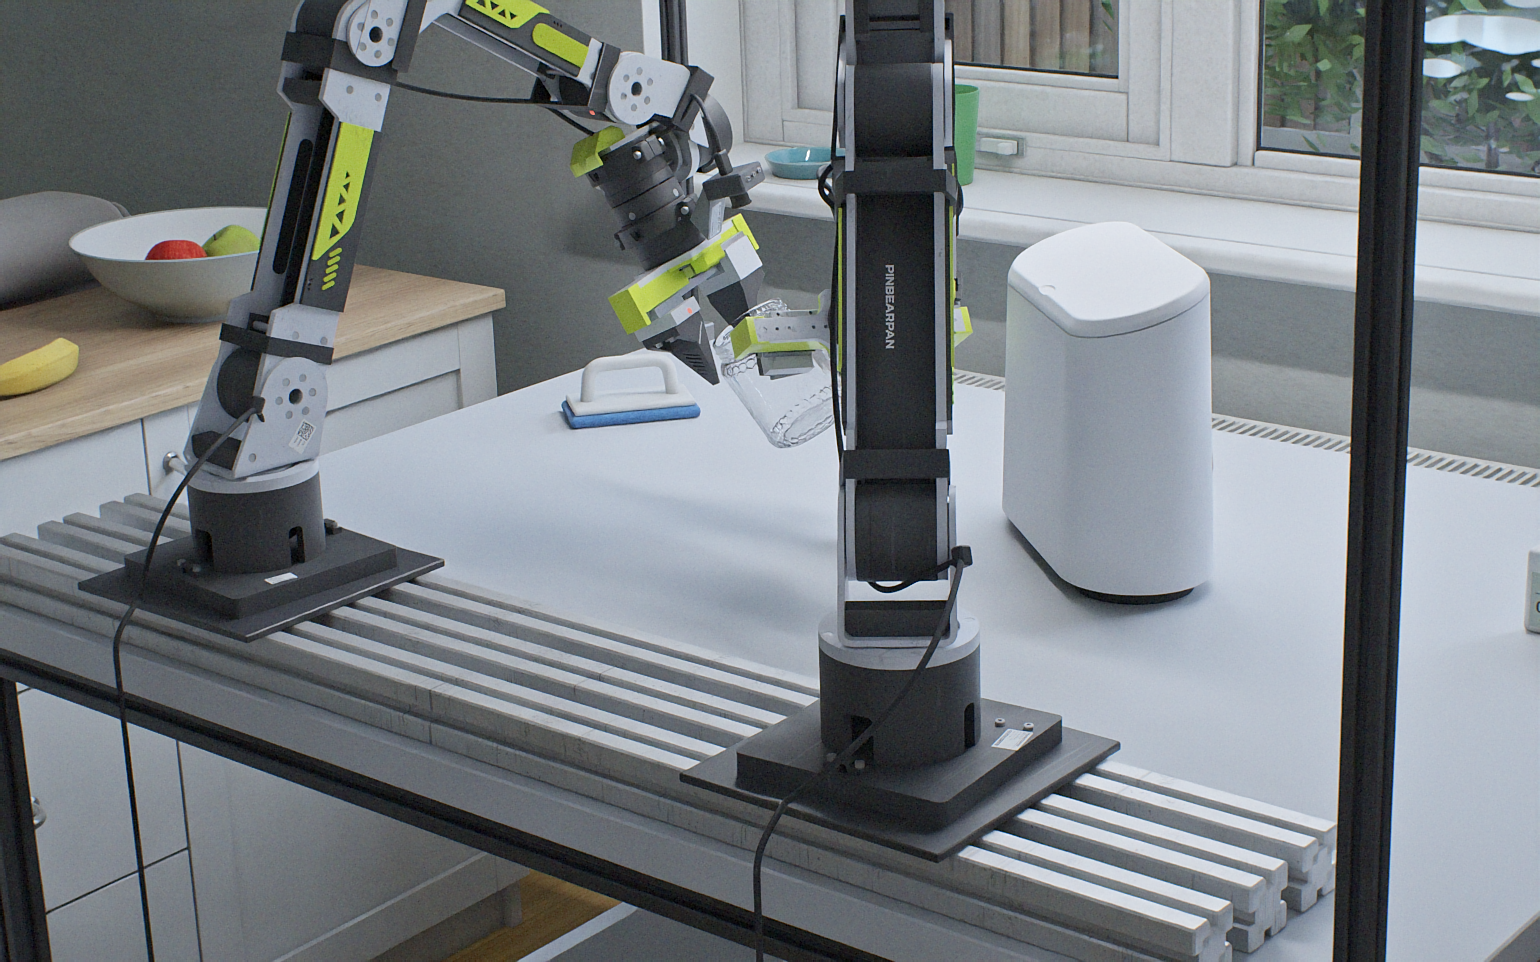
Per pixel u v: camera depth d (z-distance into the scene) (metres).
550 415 2.427
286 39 1.867
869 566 1.515
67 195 3.083
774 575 1.996
